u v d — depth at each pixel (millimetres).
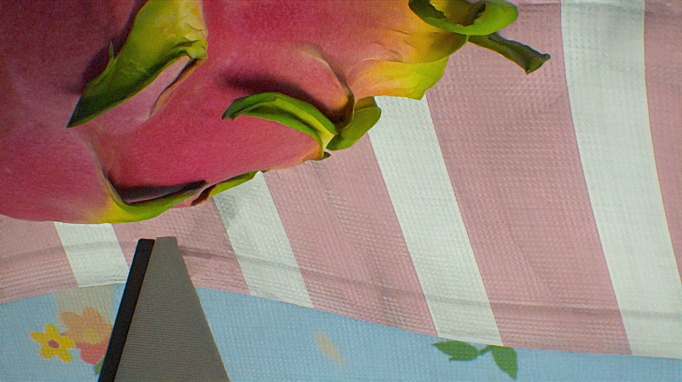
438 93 234
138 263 129
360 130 228
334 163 249
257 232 263
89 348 297
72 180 170
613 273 247
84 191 172
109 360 116
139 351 116
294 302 272
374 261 260
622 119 228
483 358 270
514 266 252
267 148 185
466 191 245
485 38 214
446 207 248
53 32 156
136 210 175
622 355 260
